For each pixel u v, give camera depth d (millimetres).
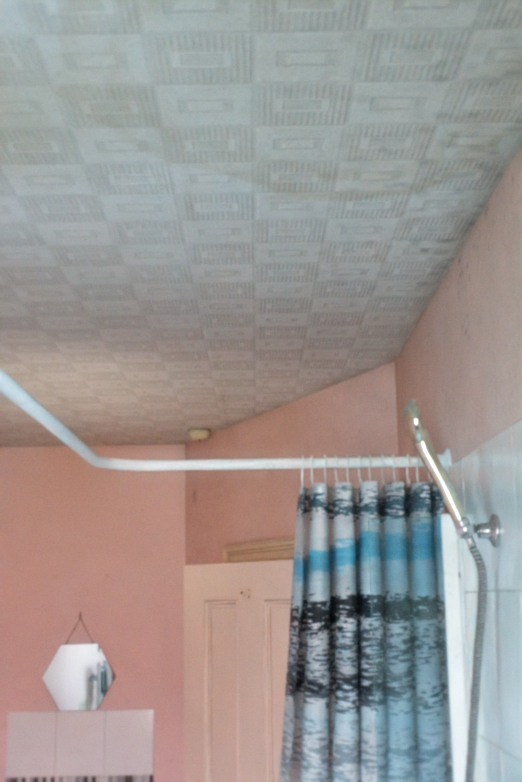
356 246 2135
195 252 2157
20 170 1736
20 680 4653
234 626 3843
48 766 4581
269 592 3702
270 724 3639
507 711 1769
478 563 1800
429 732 2158
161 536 4765
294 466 2306
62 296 2456
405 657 2189
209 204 1896
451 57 1393
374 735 2161
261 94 1486
